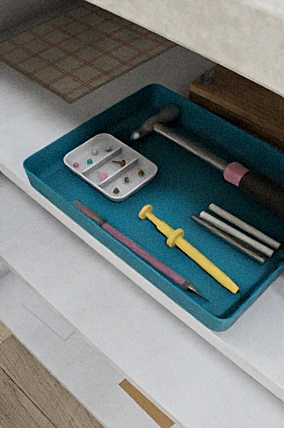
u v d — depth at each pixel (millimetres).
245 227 472
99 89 626
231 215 480
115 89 626
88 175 520
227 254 461
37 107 603
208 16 172
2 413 956
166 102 588
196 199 505
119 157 538
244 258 458
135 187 496
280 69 163
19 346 1052
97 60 668
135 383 635
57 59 670
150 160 541
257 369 392
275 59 162
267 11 154
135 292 719
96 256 759
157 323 687
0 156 548
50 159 525
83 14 752
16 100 613
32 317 981
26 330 963
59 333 958
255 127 559
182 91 624
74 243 775
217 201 503
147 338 672
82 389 887
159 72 651
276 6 153
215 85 587
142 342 668
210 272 438
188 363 649
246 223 475
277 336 410
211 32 175
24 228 793
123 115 575
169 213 493
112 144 547
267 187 481
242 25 164
